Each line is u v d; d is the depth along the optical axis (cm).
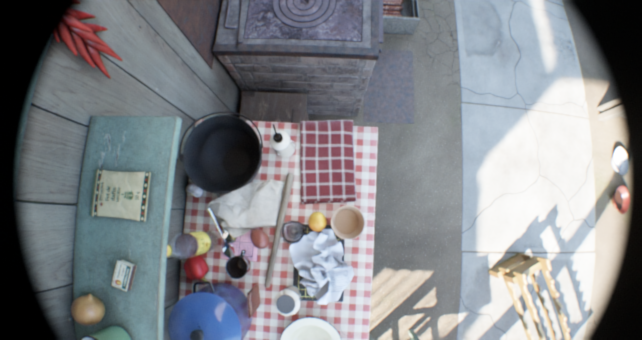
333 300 92.3
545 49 181.9
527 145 173.8
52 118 44.0
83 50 46.7
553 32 183.6
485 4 186.6
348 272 92.6
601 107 169.4
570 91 177.8
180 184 95.5
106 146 52.7
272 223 95.4
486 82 179.3
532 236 166.9
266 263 95.4
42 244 42.5
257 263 95.4
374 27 108.0
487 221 168.7
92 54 49.9
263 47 107.9
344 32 108.1
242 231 95.4
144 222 50.8
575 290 161.8
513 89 178.5
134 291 49.3
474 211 169.6
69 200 49.7
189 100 97.5
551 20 184.9
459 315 162.5
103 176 51.0
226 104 133.2
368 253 95.1
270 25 109.1
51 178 44.9
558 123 175.1
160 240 50.3
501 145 174.1
